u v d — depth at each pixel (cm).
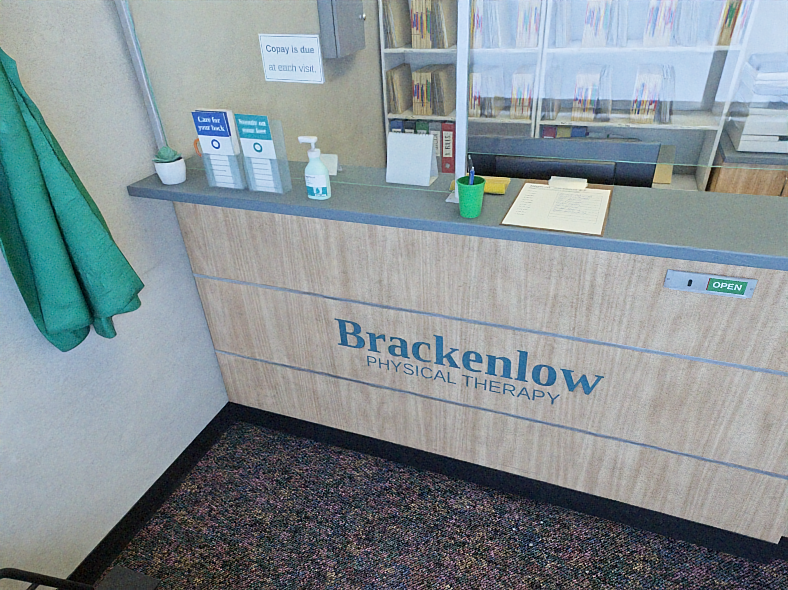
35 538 150.3
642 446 160.5
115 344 164.7
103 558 173.5
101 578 172.0
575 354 152.5
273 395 211.2
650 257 131.0
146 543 181.3
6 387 135.8
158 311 179.1
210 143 147.6
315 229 162.3
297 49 135.4
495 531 178.7
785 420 140.6
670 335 139.5
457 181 126.6
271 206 144.0
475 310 156.9
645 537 175.1
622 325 142.8
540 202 134.4
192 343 197.2
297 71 138.4
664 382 147.1
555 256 139.4
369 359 182.5
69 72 138.9
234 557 175.3
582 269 138.7
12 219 126.2
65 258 131.0
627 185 153.1
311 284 174.3
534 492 186.5
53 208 126.8
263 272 179.1
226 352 207.5
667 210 127.4
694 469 158.4
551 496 184.5
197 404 205.2
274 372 203.8
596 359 150.9
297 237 166.4
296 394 205.9
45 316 135.8
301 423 213.4
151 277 174.0
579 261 137.8
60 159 127.8
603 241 116.9
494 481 190.9
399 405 188.8
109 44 148.4
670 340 140.2
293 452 211.4
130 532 182.6
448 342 166.5
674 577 163.9
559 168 154.3
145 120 162.9
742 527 163.0
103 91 148.6
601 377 153.3
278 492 195.7
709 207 127.6
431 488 194.1
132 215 163.4
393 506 188.4
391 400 189.0
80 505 162.3
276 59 138.8
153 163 168.0
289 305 182.7
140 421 179.3
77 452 158.2
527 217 126.8
